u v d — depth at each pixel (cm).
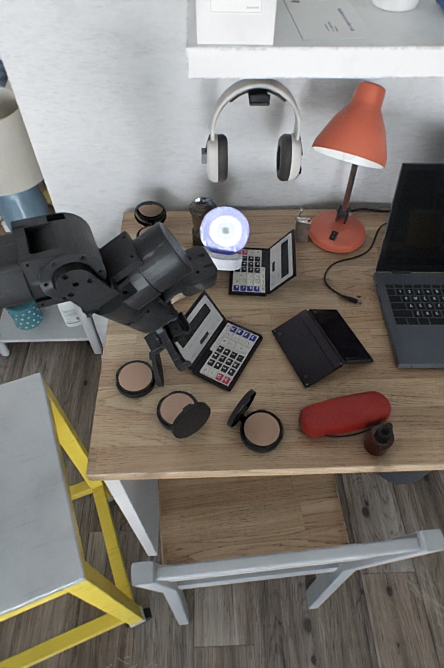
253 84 71.8
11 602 62.0
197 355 84.8
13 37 82.1
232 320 91.6
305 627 123.5
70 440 100.1
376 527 138.8
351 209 112.5
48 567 64.6
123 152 100.8
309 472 75.2
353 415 75.0
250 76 63.0
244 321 91.5
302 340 85.9
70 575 64.0
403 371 84.9
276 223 109.2
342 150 73.4
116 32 82.0
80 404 162.6
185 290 53.4
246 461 74.4
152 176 105.9
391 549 56.7
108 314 47.6
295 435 77.1
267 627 123.4
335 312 91.5
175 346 57.1
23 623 123.5
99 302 44.8
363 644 121.3
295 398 81.3
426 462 74.5
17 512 69.0
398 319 89.9
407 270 96.9
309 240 105.7
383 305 92.3
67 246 40.5
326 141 74.9
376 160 74.2
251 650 120.3
